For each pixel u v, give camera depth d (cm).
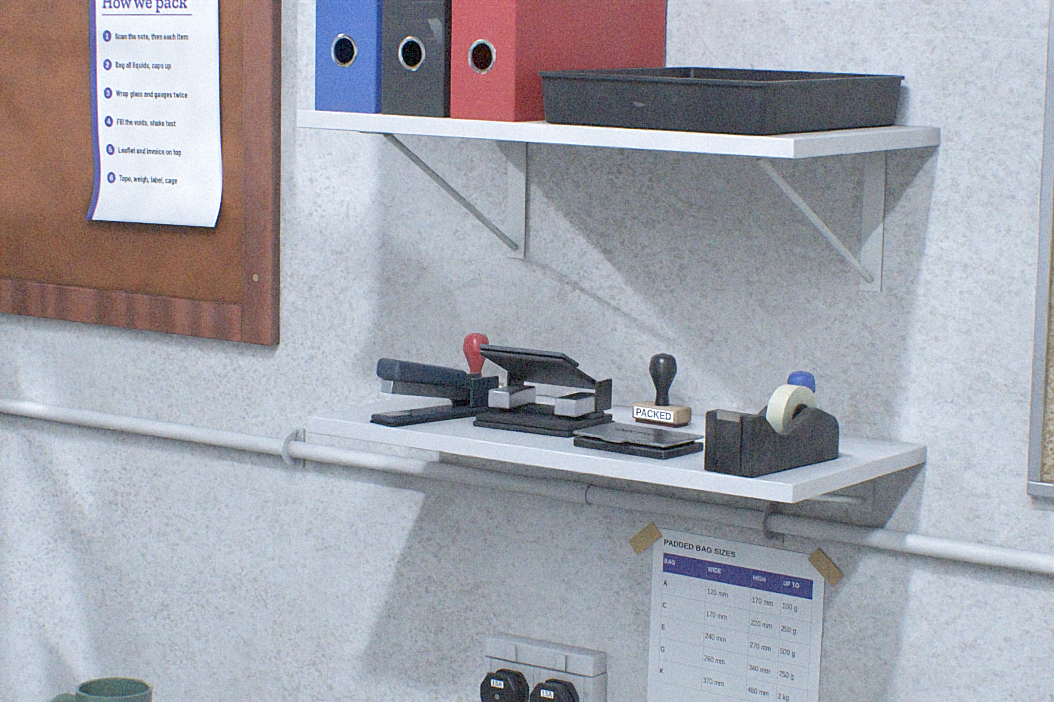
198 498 324.2
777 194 273.4
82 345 332.8
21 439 340.7
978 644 265.7
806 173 271.2
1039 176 256.6
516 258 293.2
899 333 267.1
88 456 334.2
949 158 261.9
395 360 270.7
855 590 273.1
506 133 255.5
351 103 266.8
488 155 293.9
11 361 340.3
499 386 287.5
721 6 274.9
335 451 308.0
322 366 310.7
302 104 308.3
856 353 270.1
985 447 262.9
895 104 261.6
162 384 325.6
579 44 264.3
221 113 314.0
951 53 260.6
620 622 290.3
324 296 309.4
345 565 311.9
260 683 321.5
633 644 289.6
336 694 314.8
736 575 280.8
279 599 318.4
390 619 308.8
